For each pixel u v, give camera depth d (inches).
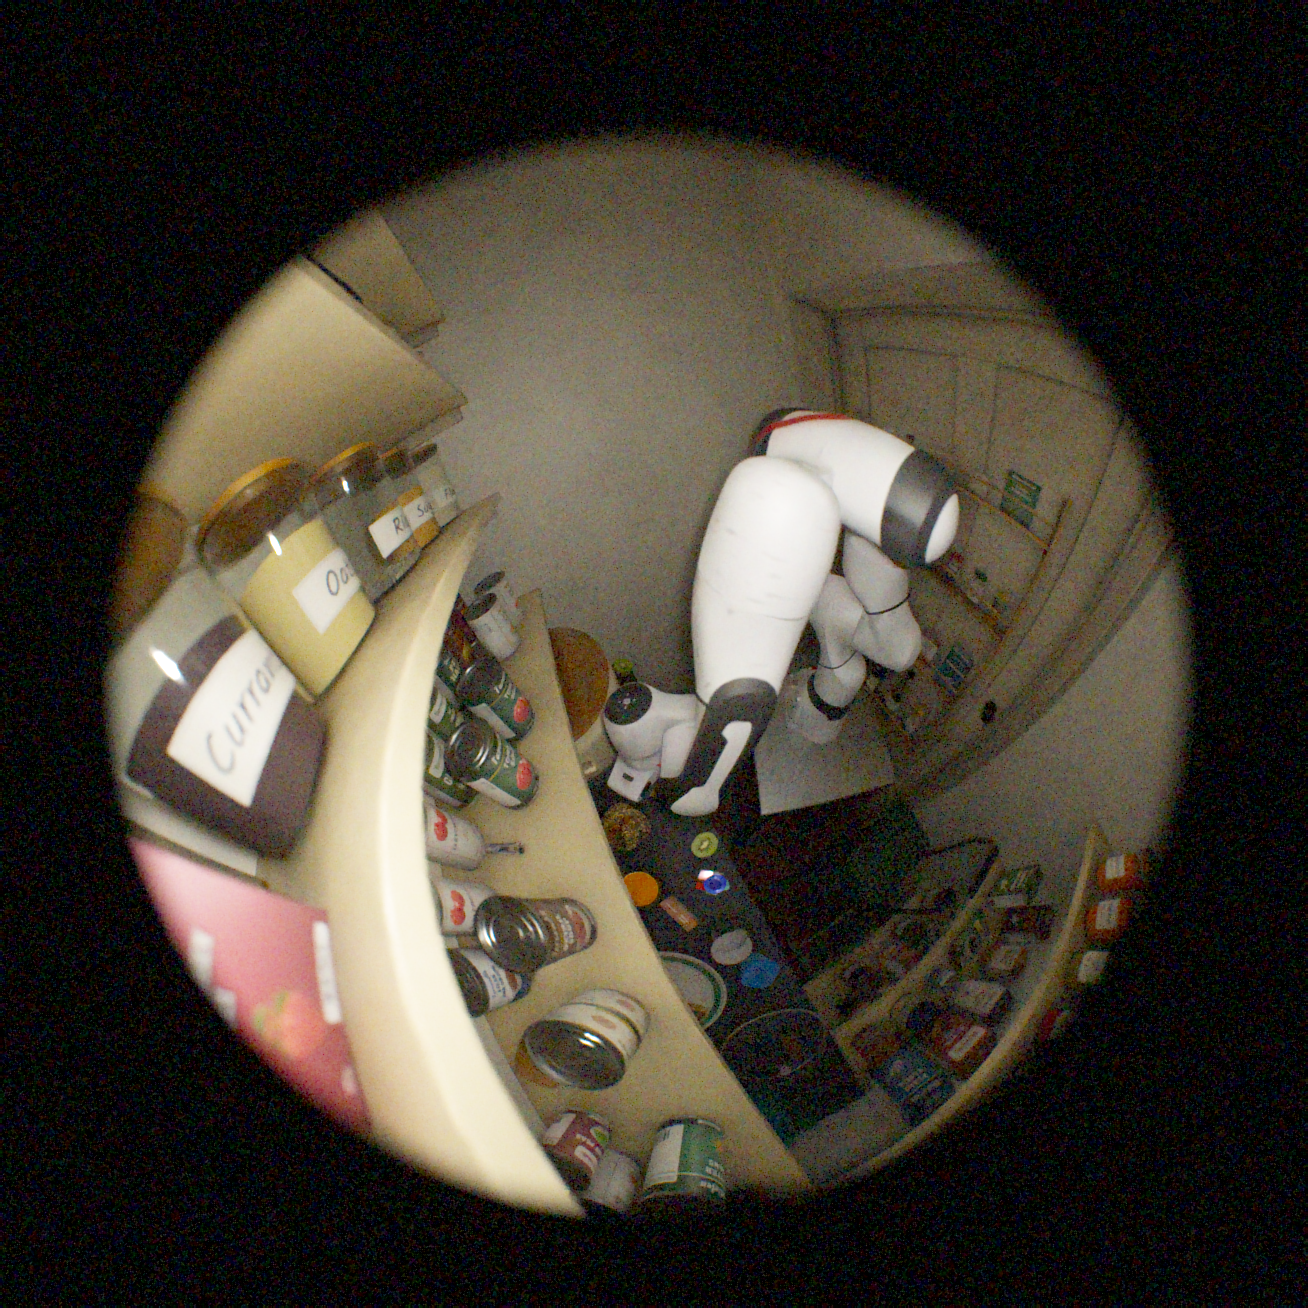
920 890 17.77
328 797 2.06
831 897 28.06
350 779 2.27
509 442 15.72
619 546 26.93
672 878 20.07
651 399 16.86
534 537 22.87
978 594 12.79
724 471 24.39
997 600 11.66
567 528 23.60
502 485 18.21
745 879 42.91
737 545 6.96
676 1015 4.97
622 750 16.38
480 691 12.29
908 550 5.01
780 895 38.81
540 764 14.03
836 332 8.67
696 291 7.30
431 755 10.40
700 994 11.69
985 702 15.70
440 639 5.20
